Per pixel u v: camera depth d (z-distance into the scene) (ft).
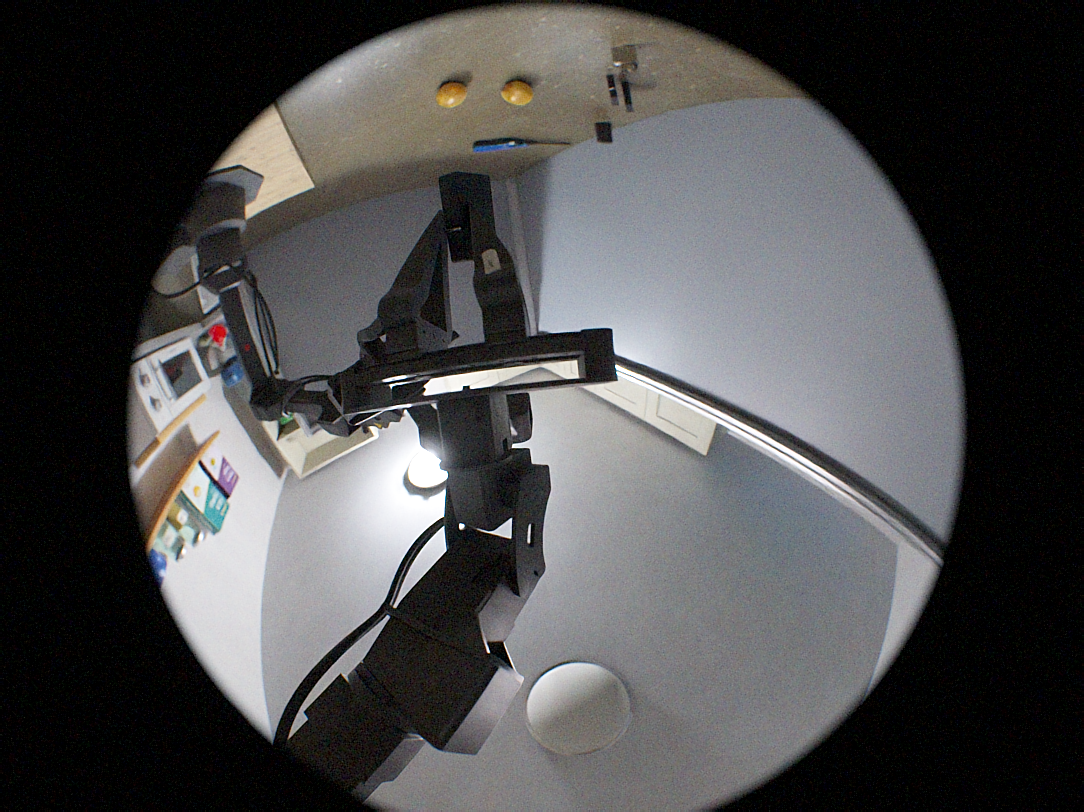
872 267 0.474
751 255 1.094
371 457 4.778
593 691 1.429
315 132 0.437
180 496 1.050
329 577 2.565
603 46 0.320
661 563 2.558
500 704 0.224
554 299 3.029
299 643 1.642
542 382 0.344
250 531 2.519
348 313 2.236
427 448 0.855
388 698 0.176
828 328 0.873
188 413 1.223
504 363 0.413
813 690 0.751
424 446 0.855
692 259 1.455
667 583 2.349
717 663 1.494
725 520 2.796
